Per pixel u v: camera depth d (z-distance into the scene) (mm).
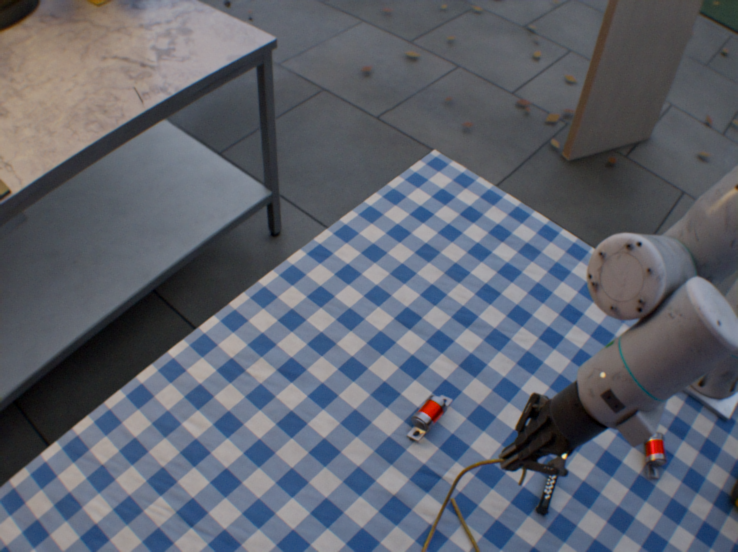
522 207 1505
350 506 1056
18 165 1380
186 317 2108
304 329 1266
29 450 1770
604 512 1066
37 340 1749
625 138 2776
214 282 2202
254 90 2869
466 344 1267
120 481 1047
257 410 1154
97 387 1924
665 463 1105
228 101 2812
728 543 1026
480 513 1060
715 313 659
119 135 1490
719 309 672
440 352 1253
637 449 1143
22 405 1858
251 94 2849
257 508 1042
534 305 1334
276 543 1008
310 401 1173
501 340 1277
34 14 1820
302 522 1033
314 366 1218
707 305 660
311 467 1095
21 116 1492
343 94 2879
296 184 2509
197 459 1087
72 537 974
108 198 2105
